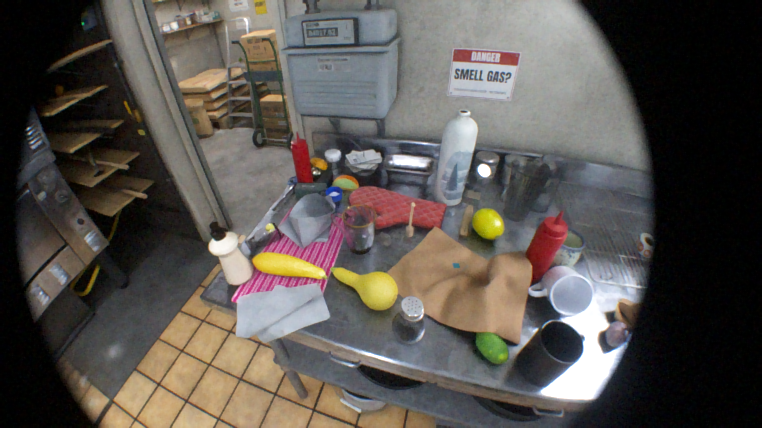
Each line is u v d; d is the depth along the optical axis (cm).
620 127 73.5
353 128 108.9
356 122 106.9
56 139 148.0
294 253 74.6
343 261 71.4
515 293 54.4
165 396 125.5
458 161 74.2
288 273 66.2
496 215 69.6
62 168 165.3
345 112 82.4
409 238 75.7
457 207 83.8
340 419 115.6
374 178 99.5
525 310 56.3
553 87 75.9
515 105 83.4
